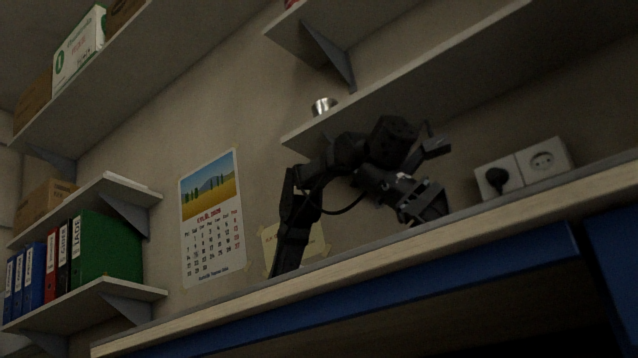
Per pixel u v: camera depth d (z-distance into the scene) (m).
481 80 1.196
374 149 0.946
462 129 1.295
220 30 2.053
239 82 1.967
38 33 2.874
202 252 1.909
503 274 0.598
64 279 2.048
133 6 2.050
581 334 1.003
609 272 0.528
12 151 3.385
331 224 1.520
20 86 3.251
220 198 1.901
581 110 1.113
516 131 1.200
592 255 0.572
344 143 1.035
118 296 1.980
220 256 1.834
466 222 0.611
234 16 1.993
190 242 1.972
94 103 2.425
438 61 1.137
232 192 1.861
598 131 1.082
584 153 1.092
